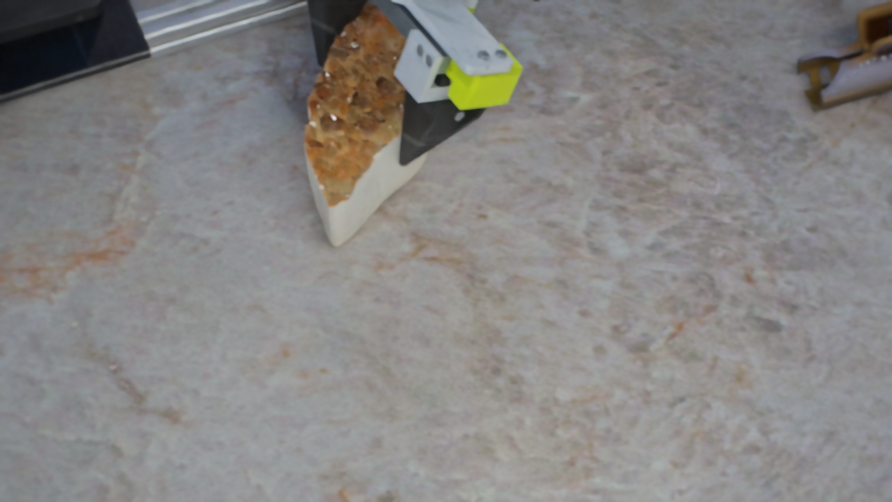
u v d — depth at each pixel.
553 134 1.122
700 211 1.092
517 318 1.053
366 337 1.046
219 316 1.053
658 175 1.106
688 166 1.110
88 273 1.069
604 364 1.037
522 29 1.166
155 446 1.009
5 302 1.058
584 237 1.082
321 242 1.080
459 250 1.077
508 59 0.999
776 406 1.023
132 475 1.000
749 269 1.071
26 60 1.118
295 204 1.095
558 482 0.998
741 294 1.061
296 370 1.035
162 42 1.149
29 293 1.061
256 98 1.137
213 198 1.097
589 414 1.020
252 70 1.148
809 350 1.042
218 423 1.017
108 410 1.021
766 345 1.043
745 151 1.116
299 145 1.118
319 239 1.081
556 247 1.079
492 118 1.128
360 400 1.025
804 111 1.132
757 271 1.070
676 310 1.056
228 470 1.001
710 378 1.032
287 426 1.016
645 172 1.107
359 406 1.023
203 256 1.075
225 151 1.115
